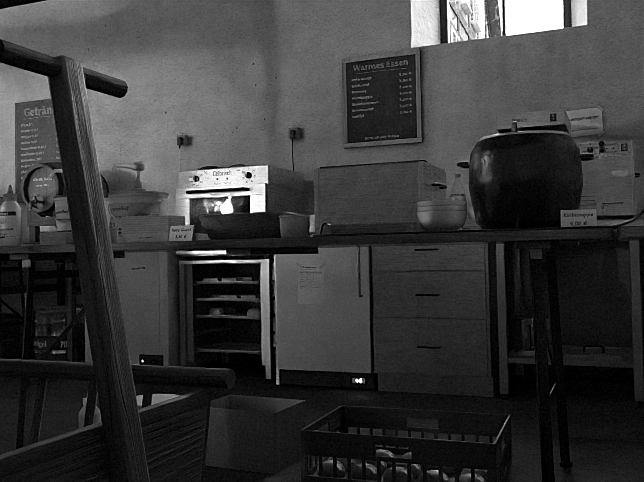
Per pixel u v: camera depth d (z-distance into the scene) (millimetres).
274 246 2249
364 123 4536
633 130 3972
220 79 4959
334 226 2238
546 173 2125
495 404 3463
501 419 2471
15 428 3162
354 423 2652
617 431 2906
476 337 3608
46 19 5546
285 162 4759
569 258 4082
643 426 2981
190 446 1058
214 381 1105
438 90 4382
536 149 2131
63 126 906
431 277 3700
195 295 4596
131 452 871
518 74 4207
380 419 2617
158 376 1142
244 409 2733
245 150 4876
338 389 3926
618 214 3382
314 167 4682
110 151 5291
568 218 1968
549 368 4110
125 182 5237
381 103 4497
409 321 3739
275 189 4248
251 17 4873
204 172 4327
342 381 3926
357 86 4558
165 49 5128
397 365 3758
